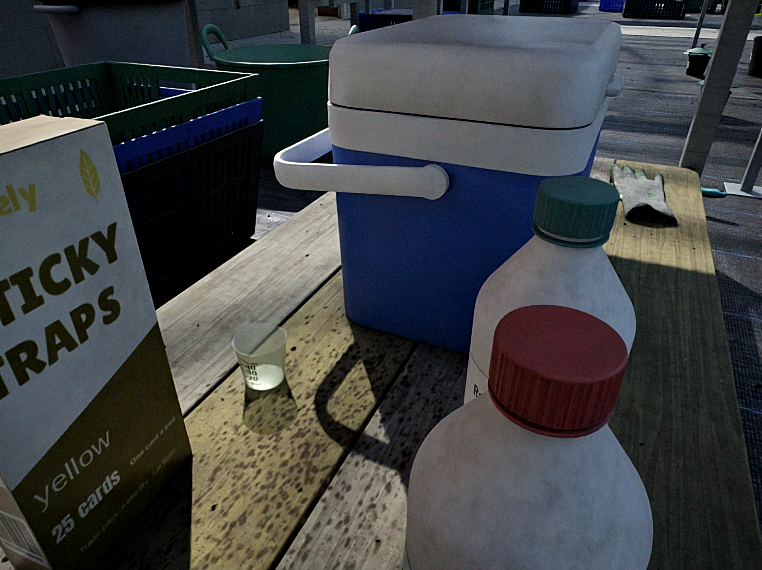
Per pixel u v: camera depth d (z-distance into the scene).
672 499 0.384
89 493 0.325
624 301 0.278
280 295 0.622
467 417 0.188
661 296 0.618
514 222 0.434
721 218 1.241
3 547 0.328
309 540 0.357
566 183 0.271
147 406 0.359
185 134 0.867
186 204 0.921
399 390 0.483
